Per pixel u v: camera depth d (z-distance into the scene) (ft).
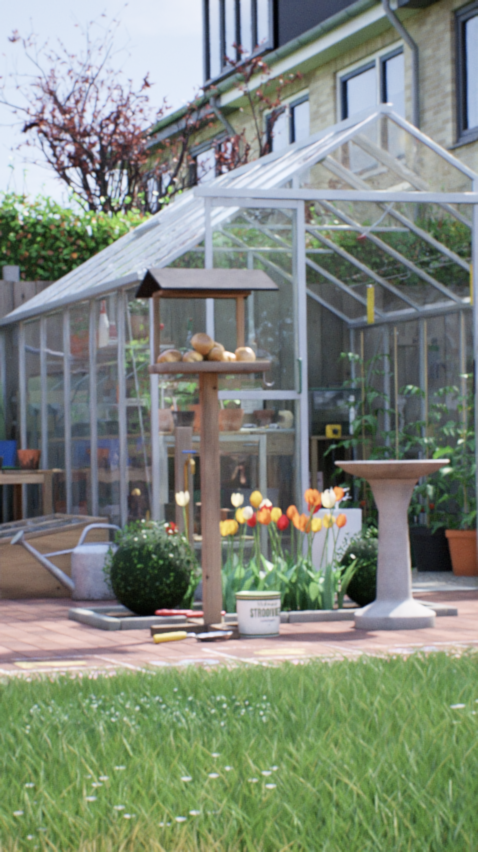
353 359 45.586
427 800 12.591
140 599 27.515
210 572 25.725
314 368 45.473
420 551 38.529
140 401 36.310
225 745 14.835
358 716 15.660
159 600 27.527
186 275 25.615
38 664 22.426
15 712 15.978
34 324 43.556
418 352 46.241
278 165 36.784
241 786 12.186
